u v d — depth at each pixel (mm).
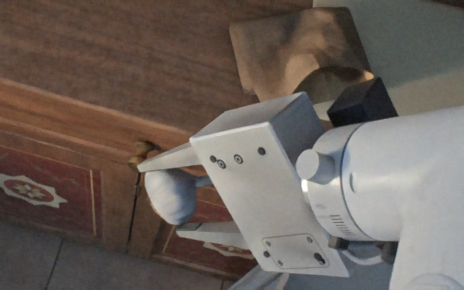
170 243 1220
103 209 1088
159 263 1469
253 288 1023
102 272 1435
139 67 672
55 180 1004
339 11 725
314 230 408
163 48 687
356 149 349
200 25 709
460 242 278
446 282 273
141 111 652
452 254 278
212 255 1233
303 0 752
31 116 773
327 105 699
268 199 423
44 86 642
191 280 1467
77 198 1073
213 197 887
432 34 769
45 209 1192
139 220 1090
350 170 347
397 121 344
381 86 457
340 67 718
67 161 905
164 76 674
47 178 1004
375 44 746
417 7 782
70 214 1185
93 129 767
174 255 1308
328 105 699
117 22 689
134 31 689
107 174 898
